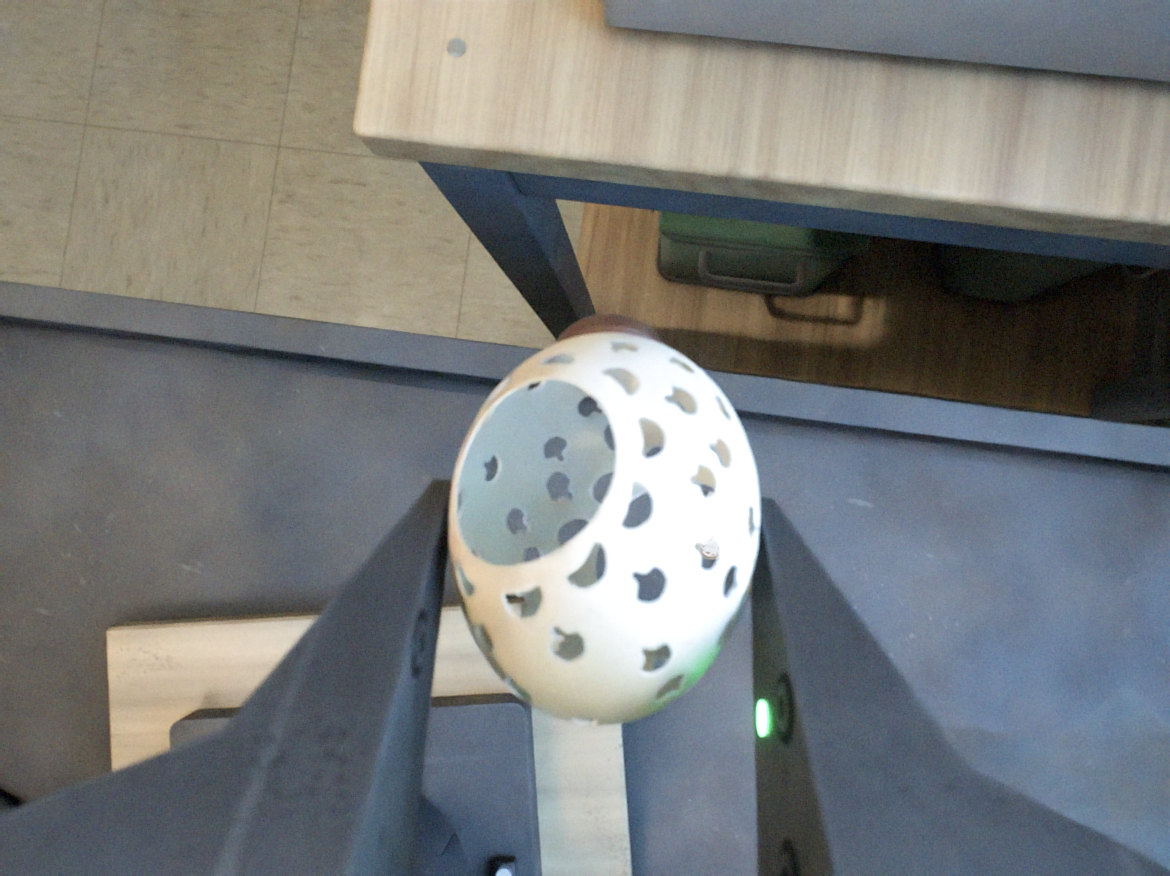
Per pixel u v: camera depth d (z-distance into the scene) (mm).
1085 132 325
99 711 361
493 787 320
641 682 99
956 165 328
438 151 352
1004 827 82
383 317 1221
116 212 1253
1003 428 313
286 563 358
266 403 362
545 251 518
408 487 356
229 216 1242
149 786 81
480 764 320
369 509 357
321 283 1229
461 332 1213
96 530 364
